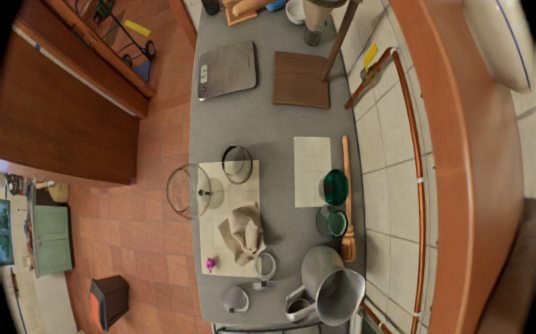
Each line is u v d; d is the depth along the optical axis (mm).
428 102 57
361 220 518
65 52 416
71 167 645
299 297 439
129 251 1389
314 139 547
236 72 557
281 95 547
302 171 538
